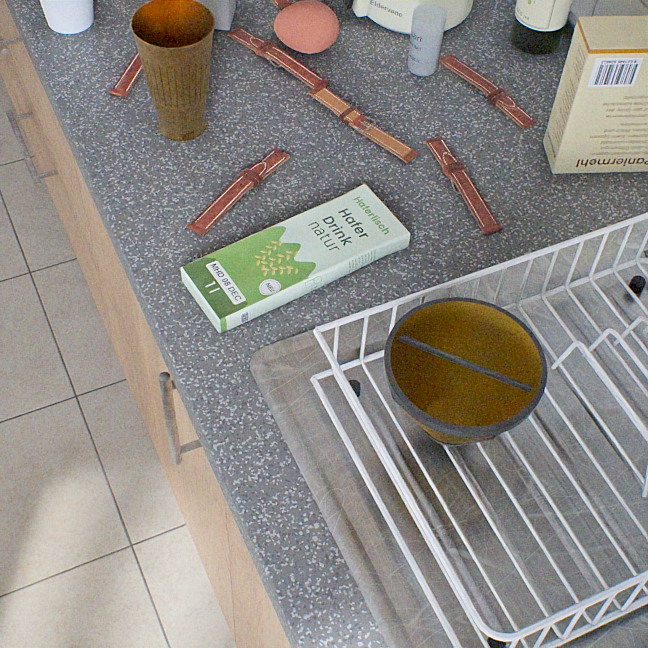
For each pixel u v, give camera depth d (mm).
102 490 1839
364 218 1018
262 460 870
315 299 979
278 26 1178
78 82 1154
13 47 1811
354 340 948
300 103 1149
